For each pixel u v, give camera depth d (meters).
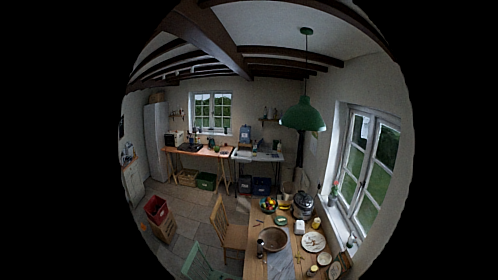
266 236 1.247
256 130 3.330
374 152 0.958
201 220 2.260
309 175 2.242
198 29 0.428
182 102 3.139
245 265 0.958
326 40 0.802
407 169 0.363
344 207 1.351
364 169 1.051
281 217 1.559
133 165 1.849
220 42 0.707
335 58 1.147
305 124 0.736
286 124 0.785
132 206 1.536
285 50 1.141
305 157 2.546
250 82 3.064
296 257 1.056
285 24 0.693
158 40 0.538
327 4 0.311
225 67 1.971
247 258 1.034
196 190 3.071
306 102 0.807
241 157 2.775
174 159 3.524
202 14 0.394
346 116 1.434
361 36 0.514
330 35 0.700
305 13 0.519
